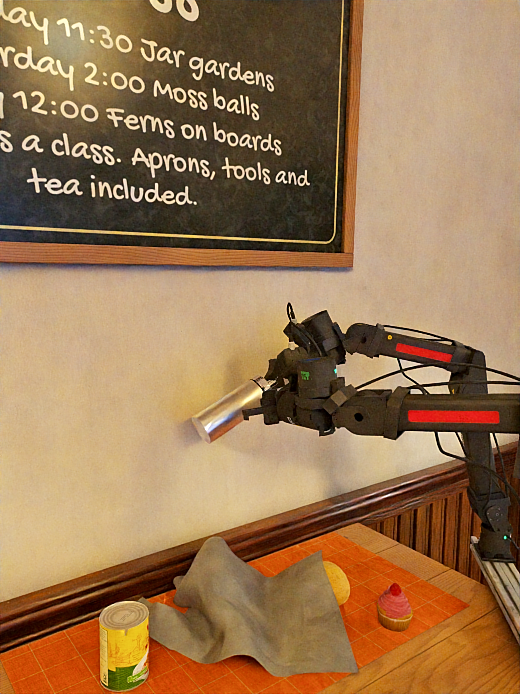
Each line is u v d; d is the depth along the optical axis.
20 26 0.971
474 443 1.234
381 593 1.183
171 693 0.904
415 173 1.611
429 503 1.801
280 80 1.294
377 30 1.462
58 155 1.029
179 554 1.254
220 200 1.237
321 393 0.902
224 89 1.212
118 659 0.899
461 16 1.647
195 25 1.157
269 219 1.320
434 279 1.717
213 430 1.075
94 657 0.983
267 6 1.252
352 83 1.406
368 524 1.638
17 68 0.975
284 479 1.452
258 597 1.130
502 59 1.784
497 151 1.827
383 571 1.267
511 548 2.140
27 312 1.036
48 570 1.115
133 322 1.159
